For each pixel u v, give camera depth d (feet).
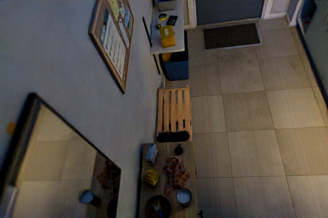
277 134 7.276
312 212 6.069
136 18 5.452
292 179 6.551
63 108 2.293
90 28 2.961
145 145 5.036
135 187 4.444
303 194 6.314
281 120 7.482
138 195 4.601
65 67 2.378
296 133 7.182
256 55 8.969
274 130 7.359
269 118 7.594
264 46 9.117
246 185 6.699
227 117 7.887
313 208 6.109
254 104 7.945
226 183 6.830
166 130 6.641
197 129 7.872
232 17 9.926
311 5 8.463
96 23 3.116
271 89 8.111
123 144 3.952
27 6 1.893
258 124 7.560
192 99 8.504
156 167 4.744
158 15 7.558
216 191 6.769
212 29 10.084
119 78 3.875
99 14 3.235
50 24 2.179
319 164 6.618
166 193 4.411
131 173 4.266
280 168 6.759
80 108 2.620
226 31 9.870
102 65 3.312
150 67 6.667
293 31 9.226
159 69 8.200
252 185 6.669
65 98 2.340
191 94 8.621
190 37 10.107
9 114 1.637
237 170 6.957
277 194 6.434
